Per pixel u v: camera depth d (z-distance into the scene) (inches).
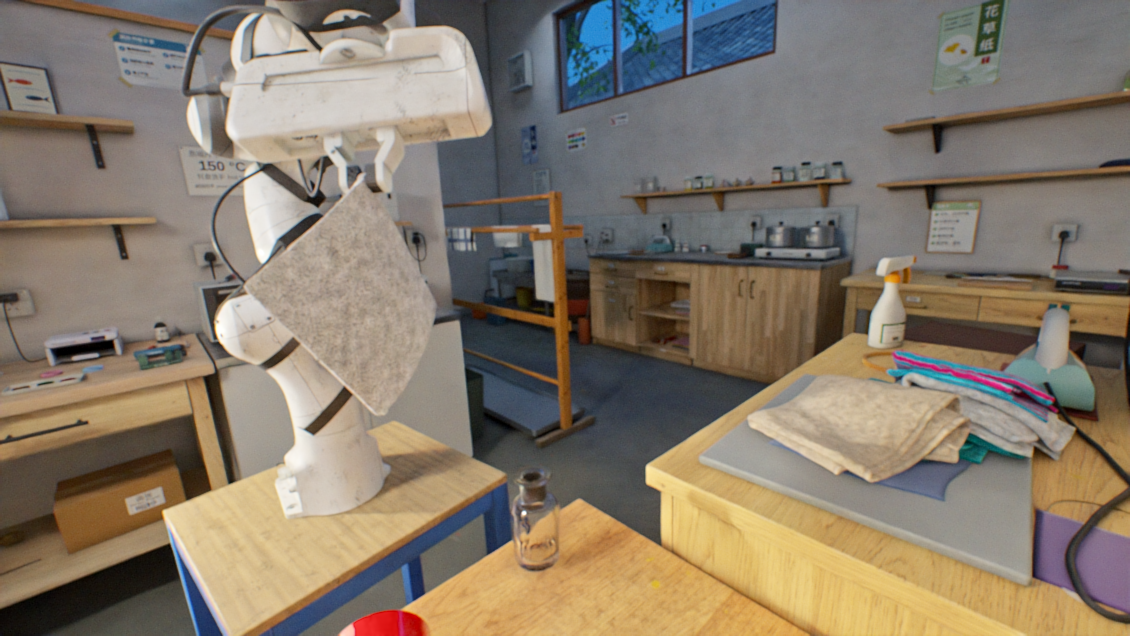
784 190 134.71
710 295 132.25
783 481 22.81
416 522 29.74
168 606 59.62
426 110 13.78
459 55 13.99
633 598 22.07
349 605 58.59
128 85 65.98
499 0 209.80
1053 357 29.11
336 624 55.87
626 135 172.17
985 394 26.01
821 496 21.51
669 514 25.59
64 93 61.97
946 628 16.70
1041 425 24.43
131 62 65.89
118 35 64.67
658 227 168.92
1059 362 29.03
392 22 14.93
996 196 102.23
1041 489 22.09
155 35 67.23
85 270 65.50
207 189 73.44
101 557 55.63
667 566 23.97
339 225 12.99
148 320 70.82
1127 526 19.41
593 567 24.12
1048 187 96.25
